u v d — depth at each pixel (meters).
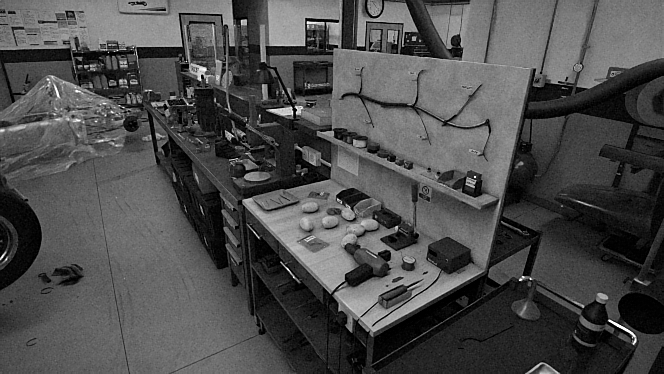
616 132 3.267
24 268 1.816
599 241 3.154
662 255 1.549
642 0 2.902
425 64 1.430
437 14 12.289
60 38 7.096
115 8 7.459
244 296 2.528
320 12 10.166
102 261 2.839
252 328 2.258
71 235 3.172
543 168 3.908
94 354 2.022
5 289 2.484
